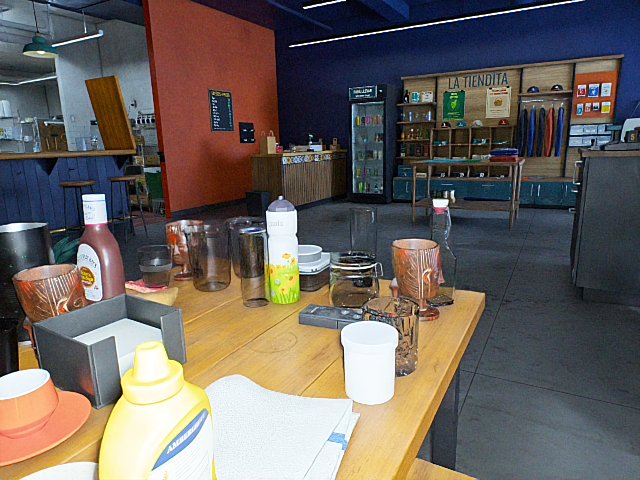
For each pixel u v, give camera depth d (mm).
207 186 7324
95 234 854
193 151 6979
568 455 1481
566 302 2843
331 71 8180
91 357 535
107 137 5620
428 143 7566
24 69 11844
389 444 473
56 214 4955
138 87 7561
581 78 6283
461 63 7052
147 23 6098
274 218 862
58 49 7227
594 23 6104
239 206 7786
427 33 7209
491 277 3399
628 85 6064
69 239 5112
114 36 7586
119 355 588
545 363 2086
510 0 5752
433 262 759
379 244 4598
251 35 7994
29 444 470
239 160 7995
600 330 2421
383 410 533
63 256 2783
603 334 2371
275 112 8858
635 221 2644
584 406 1746
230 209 7450
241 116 7940
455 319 795
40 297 645
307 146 7638
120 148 5580
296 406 510
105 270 847
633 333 2373
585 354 2161
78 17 7354
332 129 8421
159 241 5065
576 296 2944
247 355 682
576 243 2826
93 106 5522
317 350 692
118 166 5597
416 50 7351
